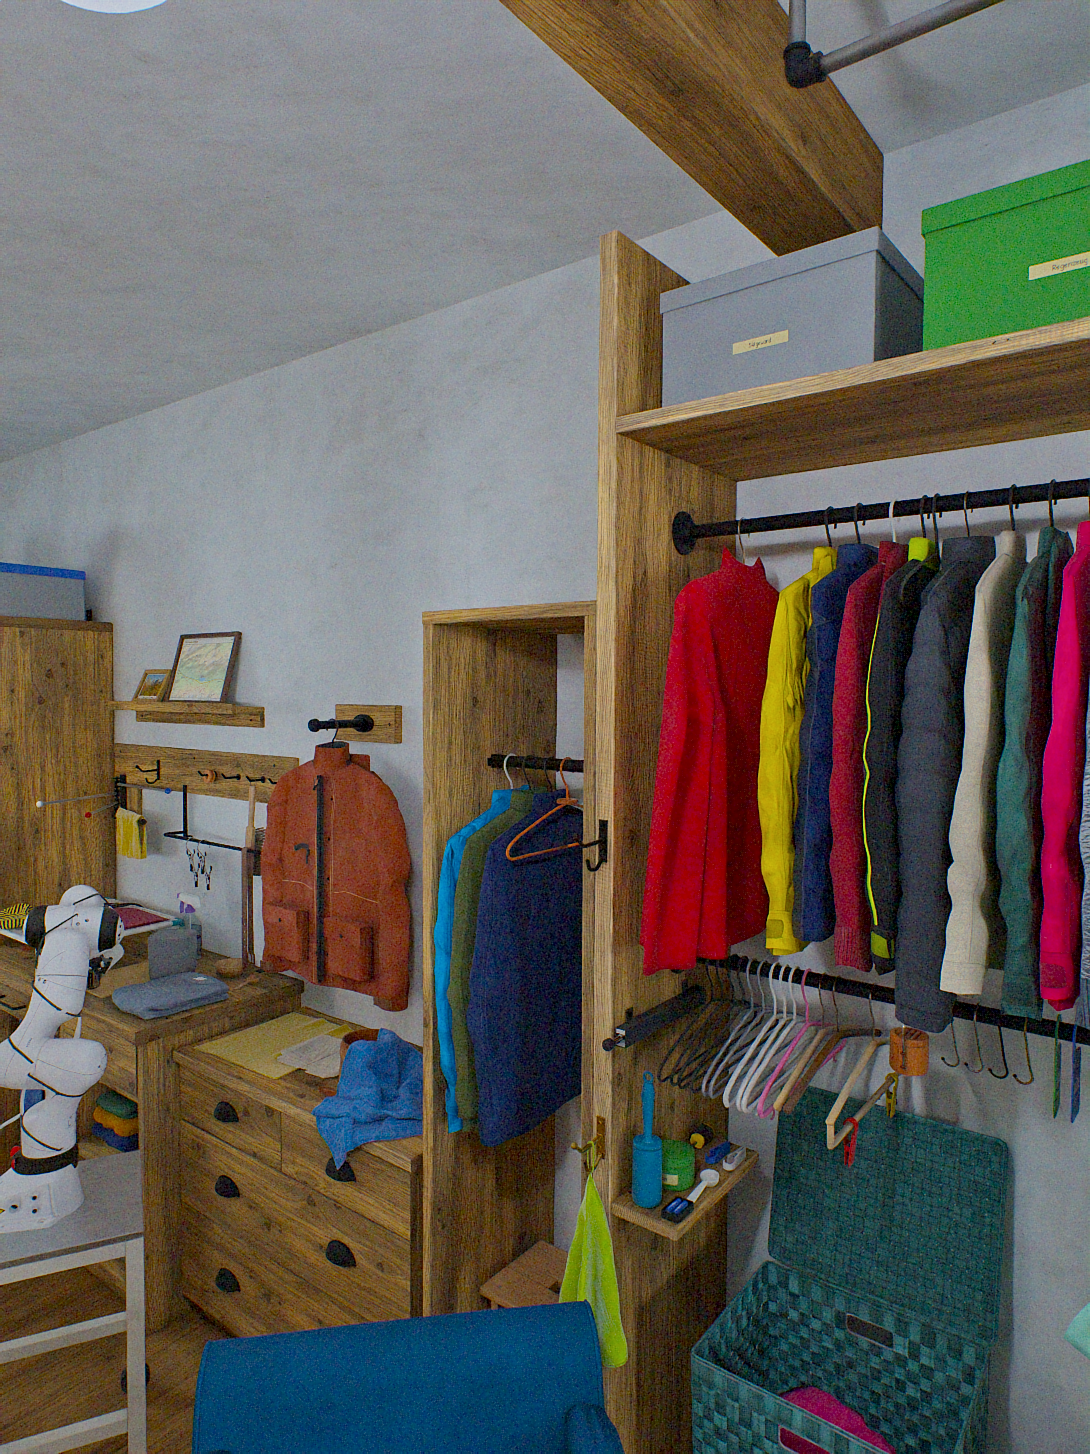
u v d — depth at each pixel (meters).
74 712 3.524
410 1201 2.007
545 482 2.288
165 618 3.396
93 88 1.577
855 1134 1.493
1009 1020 1.438
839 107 1.569
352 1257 2.129
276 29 1.433
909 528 1.752
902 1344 1.691
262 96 1.596
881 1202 1.744
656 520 1.706
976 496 1.446
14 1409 2.301
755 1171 1.987
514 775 2.153
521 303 2.319
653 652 1.710
